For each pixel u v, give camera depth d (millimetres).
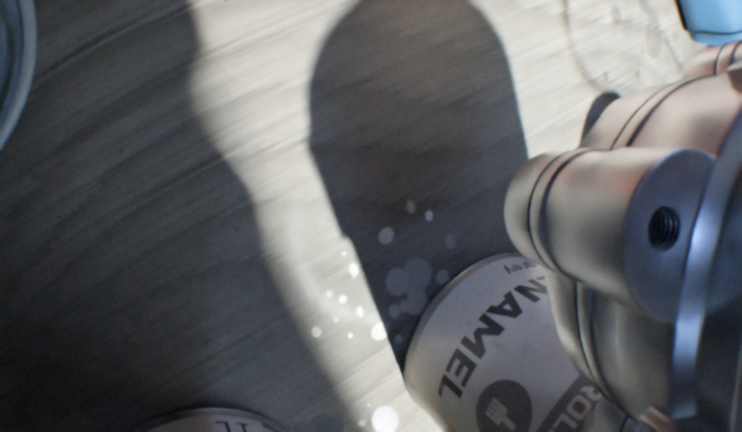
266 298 214
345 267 227
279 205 204
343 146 207
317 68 192
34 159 154
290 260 214
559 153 80
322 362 239
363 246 227
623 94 277
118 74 159
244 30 174
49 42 143
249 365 221
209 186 188
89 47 151
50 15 140
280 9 177
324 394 246
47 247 165
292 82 189
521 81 237
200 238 193
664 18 278
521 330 207
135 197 176
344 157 209
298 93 192
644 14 267
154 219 182
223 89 178
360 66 199
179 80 170
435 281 253
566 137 264
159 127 172
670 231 52
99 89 158
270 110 189
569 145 267
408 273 244
